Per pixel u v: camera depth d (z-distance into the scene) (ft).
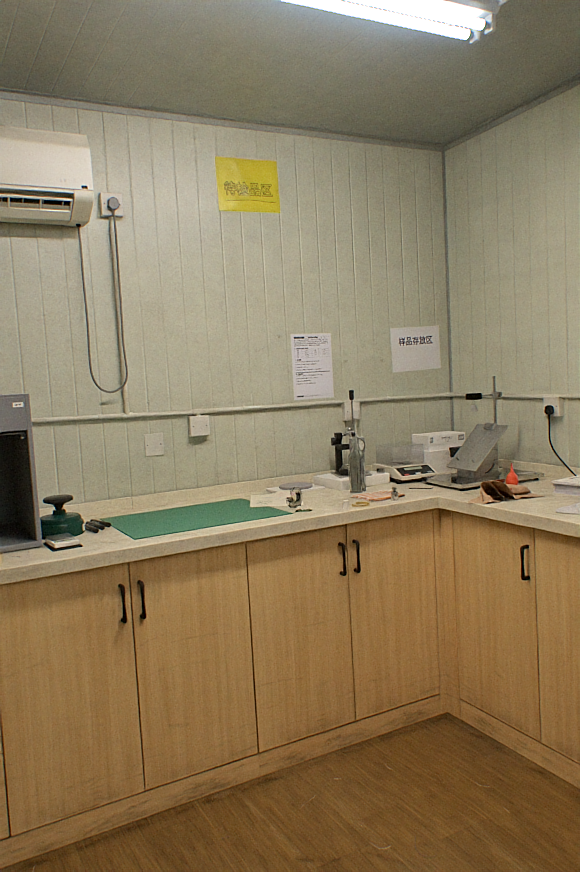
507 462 11.257
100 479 9.579
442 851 7.021
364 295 11.401
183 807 7.961
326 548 8.746
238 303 10.389
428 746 8.933
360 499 9.504
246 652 8.304
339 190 11.089
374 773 8.408
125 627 7.616
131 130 9.547
